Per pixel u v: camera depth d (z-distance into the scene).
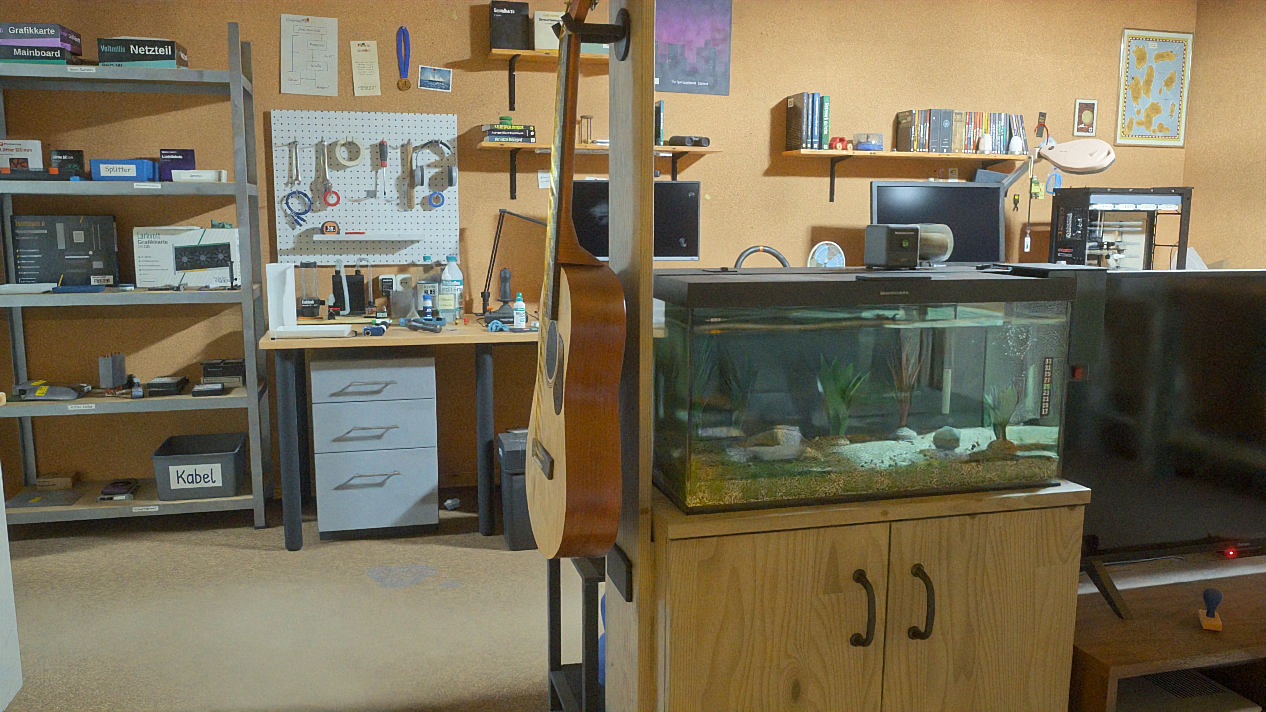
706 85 4.240
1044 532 1.473
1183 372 1.725
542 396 1.389
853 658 1.419
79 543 3.453
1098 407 1.688
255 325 3.911
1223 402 1.758
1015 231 4.747
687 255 4.009
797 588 1.377
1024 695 1.509
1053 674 1.518
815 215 4.465
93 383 3.788
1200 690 1.710
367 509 3.468
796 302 1.334
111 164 3.363
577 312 1.281
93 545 3.434
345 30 3.835
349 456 3.424
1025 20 4.594
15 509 3.442
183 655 2.585
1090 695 1.535
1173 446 1.744
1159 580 1.843
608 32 1.312
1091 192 4.267
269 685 2.425
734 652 1.366
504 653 2.614
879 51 4.427
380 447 3.447
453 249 4.046
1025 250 4.311
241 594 3.004
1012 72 4.616
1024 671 1.502
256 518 3.616
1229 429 1.771
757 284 1.315
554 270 1.354
